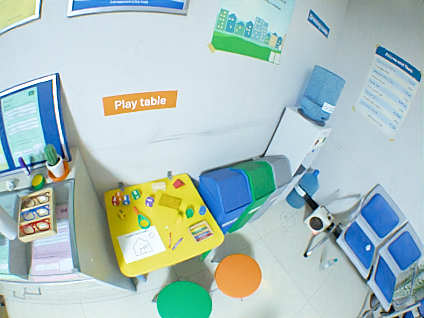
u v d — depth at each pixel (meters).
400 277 0.446
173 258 0.660
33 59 0.291
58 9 0.241
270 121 1.243
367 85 0.908
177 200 0.907
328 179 1.458
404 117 0.639
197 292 0.694
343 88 1.140
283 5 0.612
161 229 0.767
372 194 0.969
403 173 0.691
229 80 0.821
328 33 0.890
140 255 0.631
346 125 1.201
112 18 0.386
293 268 1.082
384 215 0.811
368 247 0.759
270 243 1.279
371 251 0.752
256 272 0.830
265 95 1.026
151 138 0.819
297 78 1.072
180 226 0.804
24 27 0.188
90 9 0.310
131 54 0.517
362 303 0.619
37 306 0.312
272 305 0.817
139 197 0.874
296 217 1.541
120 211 0.744
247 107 1.018
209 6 0.512
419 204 0.496
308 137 1.037
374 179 0.978
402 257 0.499
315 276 1.000
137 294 0.772
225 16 0.569
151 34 0.502
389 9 0.369
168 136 0.866
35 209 0.301
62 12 0.260
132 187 0.924
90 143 0.648
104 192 0.869
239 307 0.810
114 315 0.587
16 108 0.314
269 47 0.781
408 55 0.427
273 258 1.161
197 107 0.839
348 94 1.110
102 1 0.317
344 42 0.960
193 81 0.731
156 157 0.916
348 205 1.241
